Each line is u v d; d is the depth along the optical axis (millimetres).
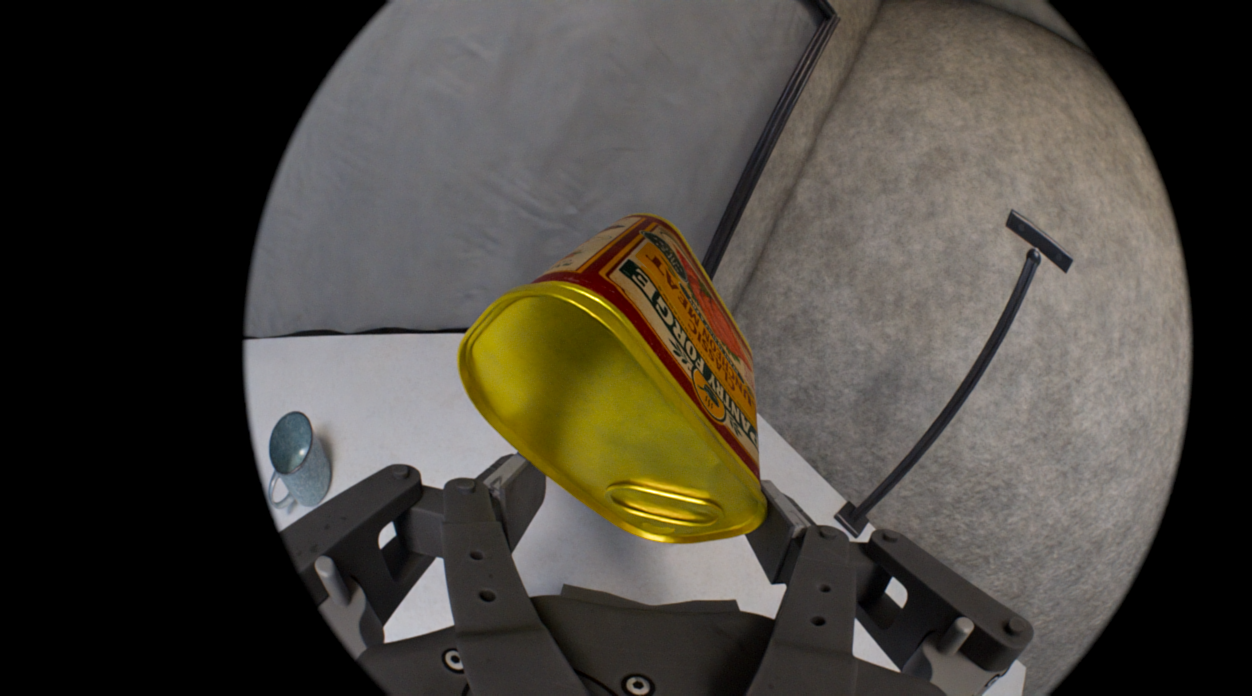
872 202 701
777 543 79
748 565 337
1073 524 282
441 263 361
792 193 867
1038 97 273
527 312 55
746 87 508
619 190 523
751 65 475
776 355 930
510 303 54
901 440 670
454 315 428
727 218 685
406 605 98
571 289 55
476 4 128
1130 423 193
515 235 428
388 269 292
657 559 301
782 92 568
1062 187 317
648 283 76
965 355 562
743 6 365
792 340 891
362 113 108
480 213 373
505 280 458
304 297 149
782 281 908
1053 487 359
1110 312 261
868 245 721
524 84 288
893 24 509
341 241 186
